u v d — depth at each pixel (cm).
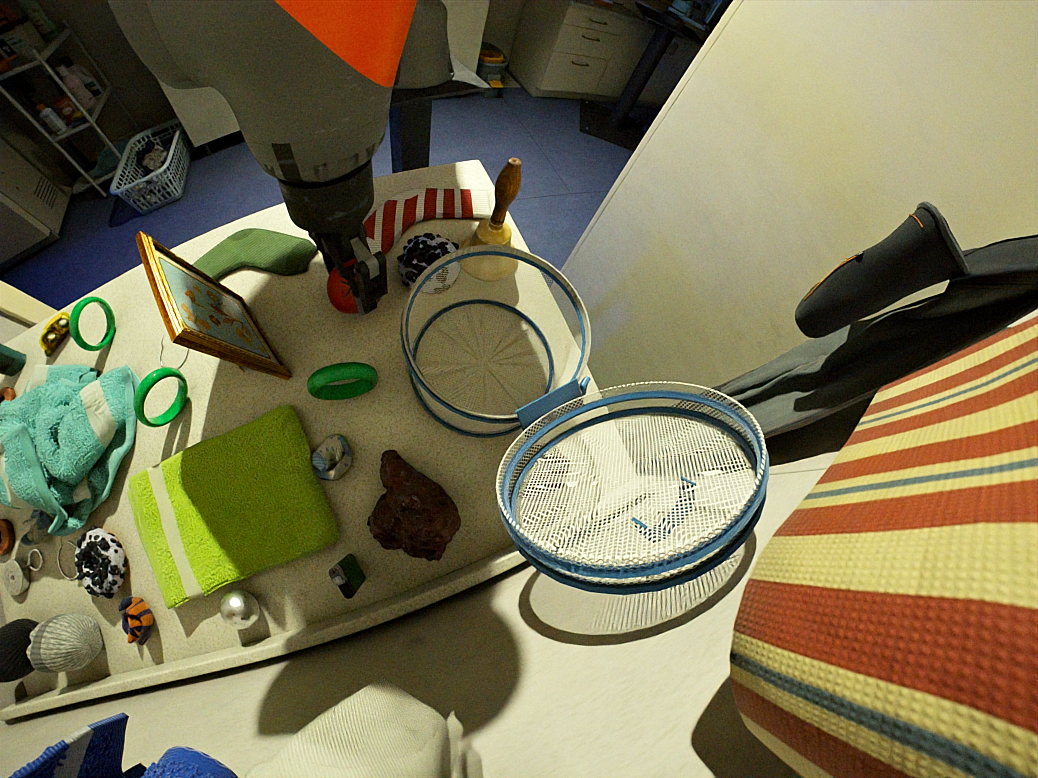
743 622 5.5
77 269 86.9
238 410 30.0
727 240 52.1
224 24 6.2
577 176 181.2
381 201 41.6
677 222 60.5
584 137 197.1
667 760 6.5
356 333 36.0
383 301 37.9
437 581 29.9
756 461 17.3
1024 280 8.0
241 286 33.4
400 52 13.3
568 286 31.5
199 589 21.8
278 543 25.7
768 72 30.5
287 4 6.7
